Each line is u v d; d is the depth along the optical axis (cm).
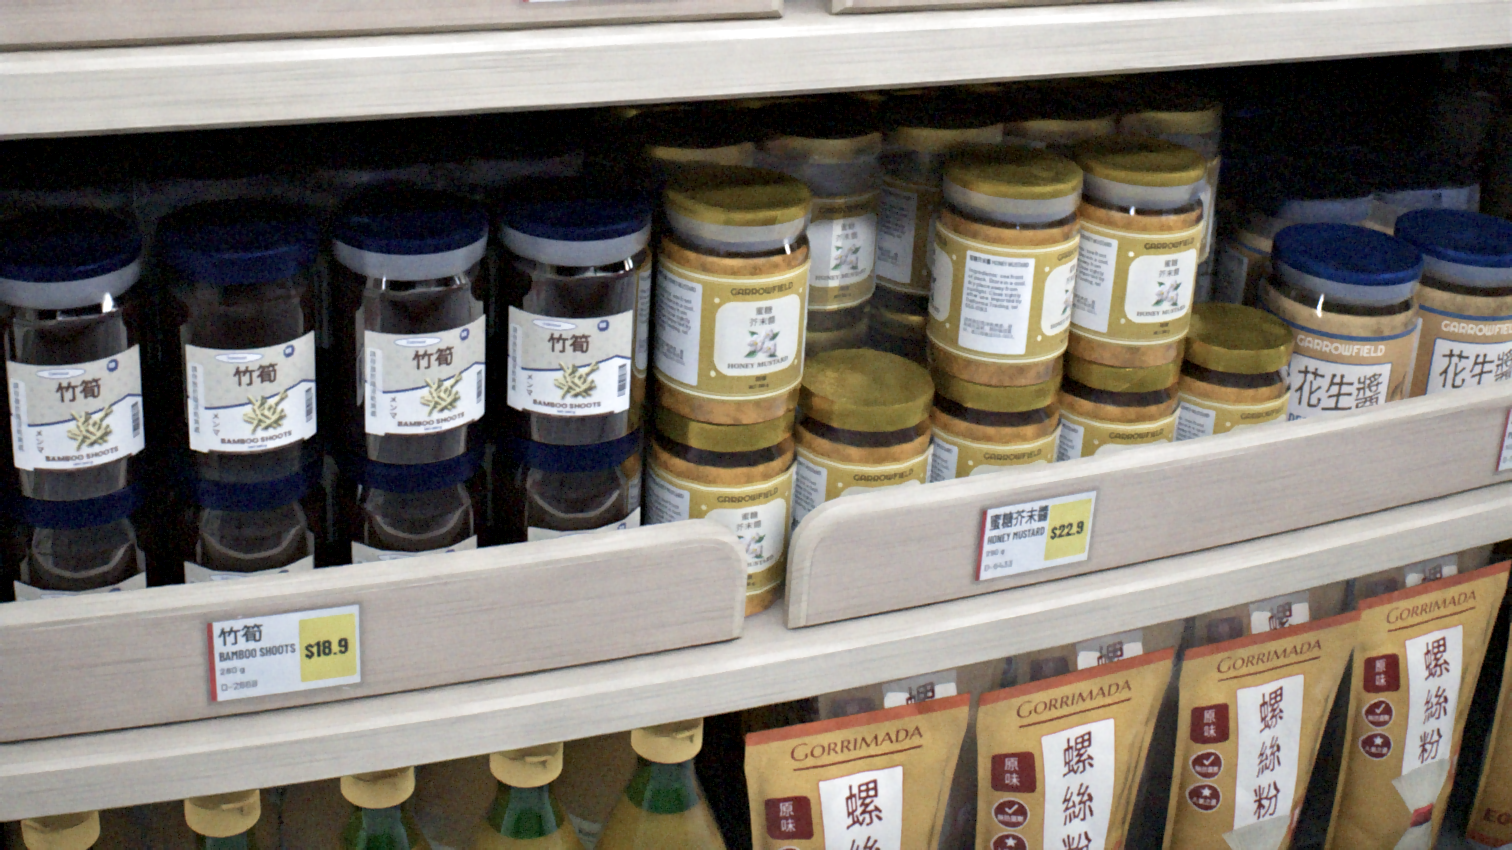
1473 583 99.0
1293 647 93.6
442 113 66.3
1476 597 99.4
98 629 67.4
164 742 68.7
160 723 69.7
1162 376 85.9
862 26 71.7
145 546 70.7
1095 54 75.8
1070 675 88.6
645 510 81.6
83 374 66.9
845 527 78.8
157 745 68.4
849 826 84.3
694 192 78.2
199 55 62.6
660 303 78.7
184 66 62.3
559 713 74.2
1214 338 89.3
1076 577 84.8
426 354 71.7
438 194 76.2
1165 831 94.3
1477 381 94.9
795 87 71.0
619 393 75.5
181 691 69.3
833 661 78.7
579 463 75.5
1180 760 93.1
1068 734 88.8
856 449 80.9
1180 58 77.5
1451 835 105.3
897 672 80.2
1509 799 103.1
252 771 69.7
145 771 68.1
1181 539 86.3
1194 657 91.1
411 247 70.6
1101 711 89.7
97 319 66.9
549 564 73.9
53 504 67.9
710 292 76.5
